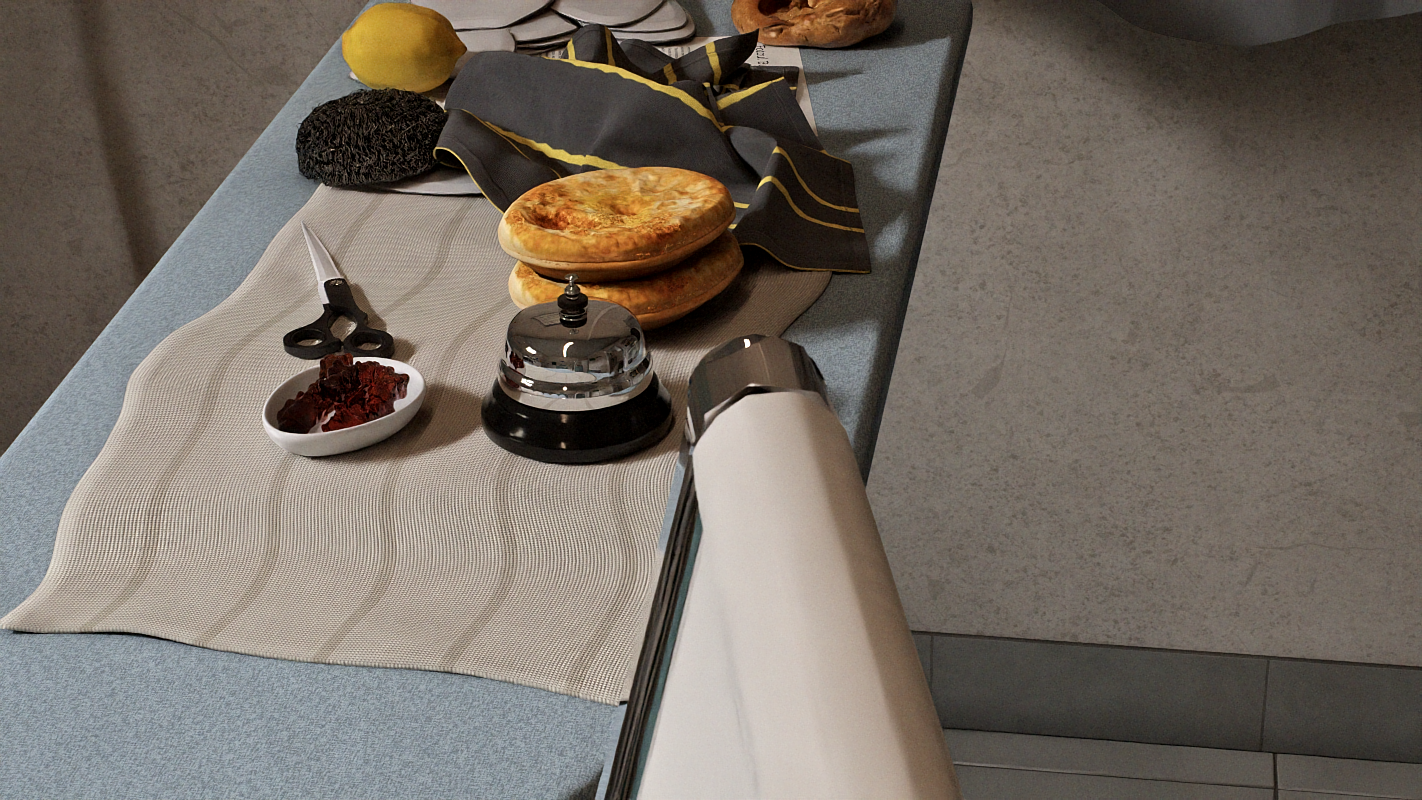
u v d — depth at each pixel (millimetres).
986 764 2612
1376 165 2366
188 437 1280
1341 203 2385
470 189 1521
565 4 1759
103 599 1154
